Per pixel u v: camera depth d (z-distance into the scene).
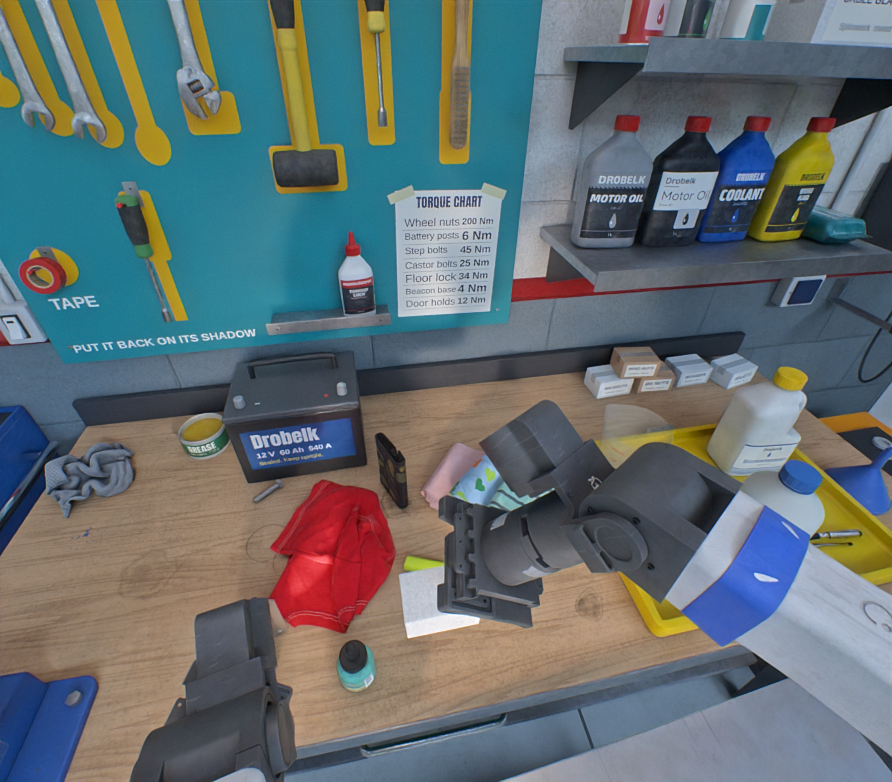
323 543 0.733
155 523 0.783
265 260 0.835
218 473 0.880
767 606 0.202
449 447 0.946
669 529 0.228
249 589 0.688
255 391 0.817
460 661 0.608
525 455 0.319
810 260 0.786
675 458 0.269
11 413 0.918
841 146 0.948
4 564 0.714
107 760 0.514
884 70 0.605
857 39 0.652
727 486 0.251
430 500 0.818
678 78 0.806
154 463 0.899
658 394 1.098
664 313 1.138
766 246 0.852
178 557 0.730
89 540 0.753
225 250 0.810
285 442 0.815
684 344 1.187
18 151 0.660
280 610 0.658
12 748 0.498
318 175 0.700
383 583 0.700
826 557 0.218
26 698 0.525
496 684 0.586
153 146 0.691
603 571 0.261
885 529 0.742
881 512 0.803
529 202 0.896
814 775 0.485
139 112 0.662
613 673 0.597
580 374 1.165
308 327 0.850
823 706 0.538
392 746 0.628
